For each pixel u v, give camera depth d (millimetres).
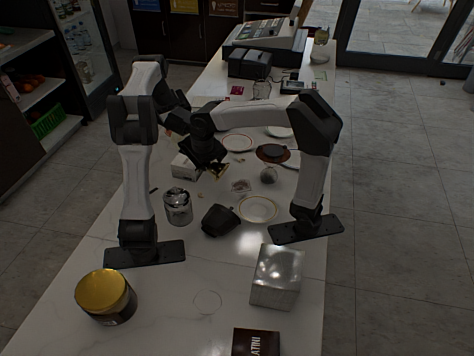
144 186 737
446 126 2790
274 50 1589
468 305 1624
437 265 1791
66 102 2595
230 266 821
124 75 3466
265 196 978
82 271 808
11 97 1890
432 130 2744
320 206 855
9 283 1703
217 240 879
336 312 1598
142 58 829
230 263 829
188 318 724
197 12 3097
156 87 906
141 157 721
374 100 3104
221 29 3175
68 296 760
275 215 925
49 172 2340
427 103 3071
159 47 3476
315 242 875
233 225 857
